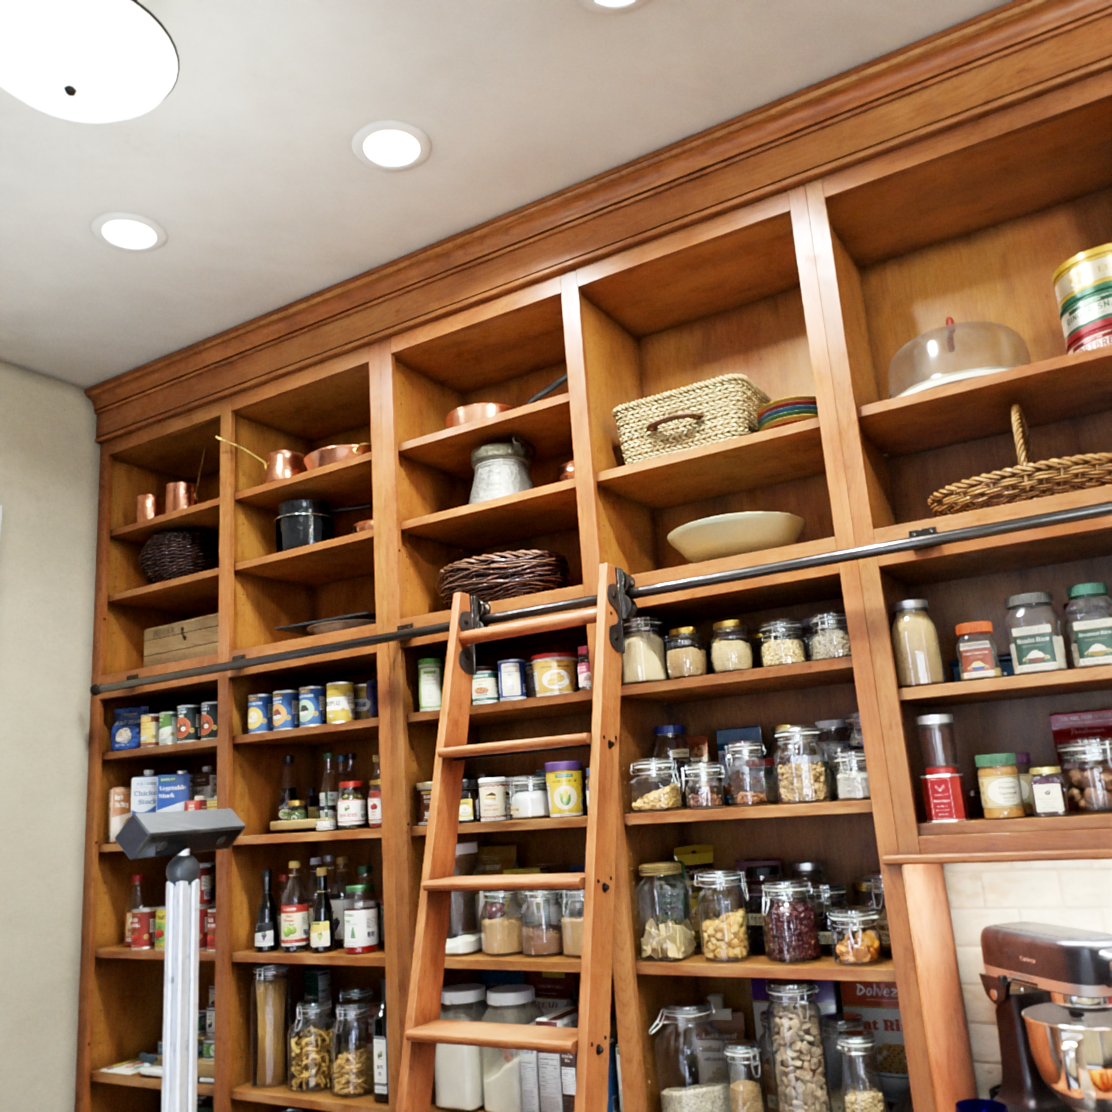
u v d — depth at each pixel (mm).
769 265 2455
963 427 2194
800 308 2564
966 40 2026
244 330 3037
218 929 2769
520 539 2878
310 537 2953
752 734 2401
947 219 2305
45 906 2987
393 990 2432
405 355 2806
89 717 3218
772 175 2238
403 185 2420
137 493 3505
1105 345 1864
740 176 2281
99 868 3136
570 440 2751
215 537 3392
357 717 2808
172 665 3050
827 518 2437
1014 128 1995
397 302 2781
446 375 2955
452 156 2324
